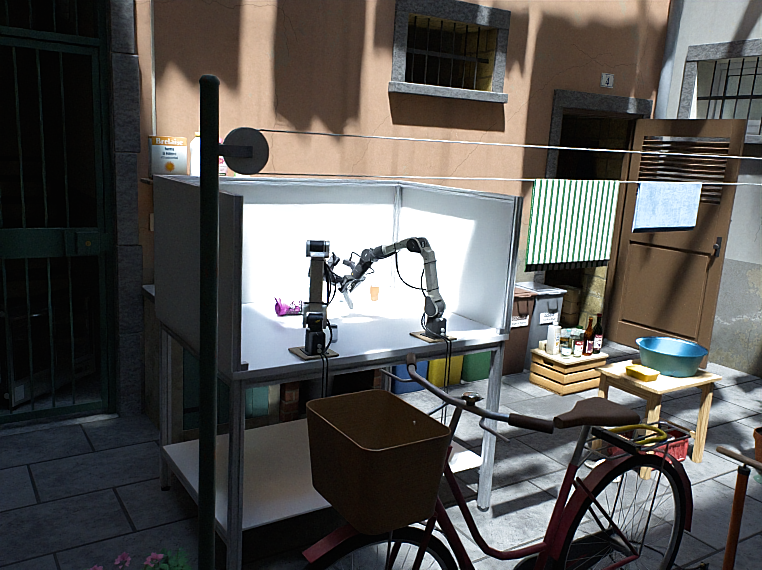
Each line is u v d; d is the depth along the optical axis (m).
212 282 1.848
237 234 2.334
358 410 1.928
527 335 5.334
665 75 6.033
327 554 1.755
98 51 3.787
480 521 3.233
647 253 6.084
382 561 2.885
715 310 5.672
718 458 4.075
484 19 4.969
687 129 5.711
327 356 2.646
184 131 4.023
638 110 6.045
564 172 7.209
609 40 5.722
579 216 2.592
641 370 3.848
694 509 3.470
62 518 3.078
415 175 4.958
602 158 6.492
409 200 3.722
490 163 5.311
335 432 1.676
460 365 5.027
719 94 6.040
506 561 2.936
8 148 6.551
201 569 2.020
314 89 4.405
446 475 1.928
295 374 2.584
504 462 3.849
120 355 4.058
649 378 3.713
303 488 2.965
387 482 1.609
